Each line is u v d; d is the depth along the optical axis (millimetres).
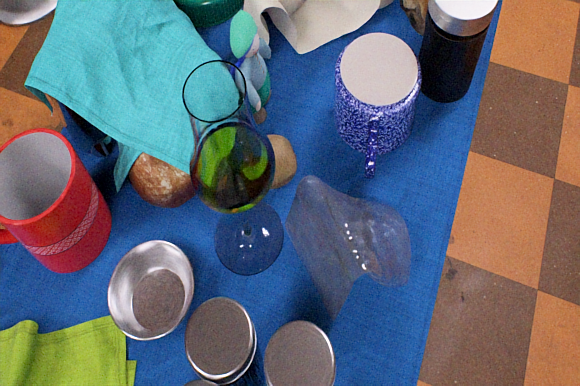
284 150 526
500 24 1830
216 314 396
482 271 1483
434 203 532
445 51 523
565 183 1576
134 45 526
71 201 462
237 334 389
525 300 1444
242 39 497
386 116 510
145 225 542
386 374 469
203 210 545
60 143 487
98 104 505
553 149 1624
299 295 503
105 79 509
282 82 604
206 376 379
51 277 525
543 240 1509
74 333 499
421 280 501
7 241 512
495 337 1409
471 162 1623
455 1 495
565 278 1461
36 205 537
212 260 522
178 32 550
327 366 376
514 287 1460
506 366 1378
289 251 521
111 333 496
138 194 557
